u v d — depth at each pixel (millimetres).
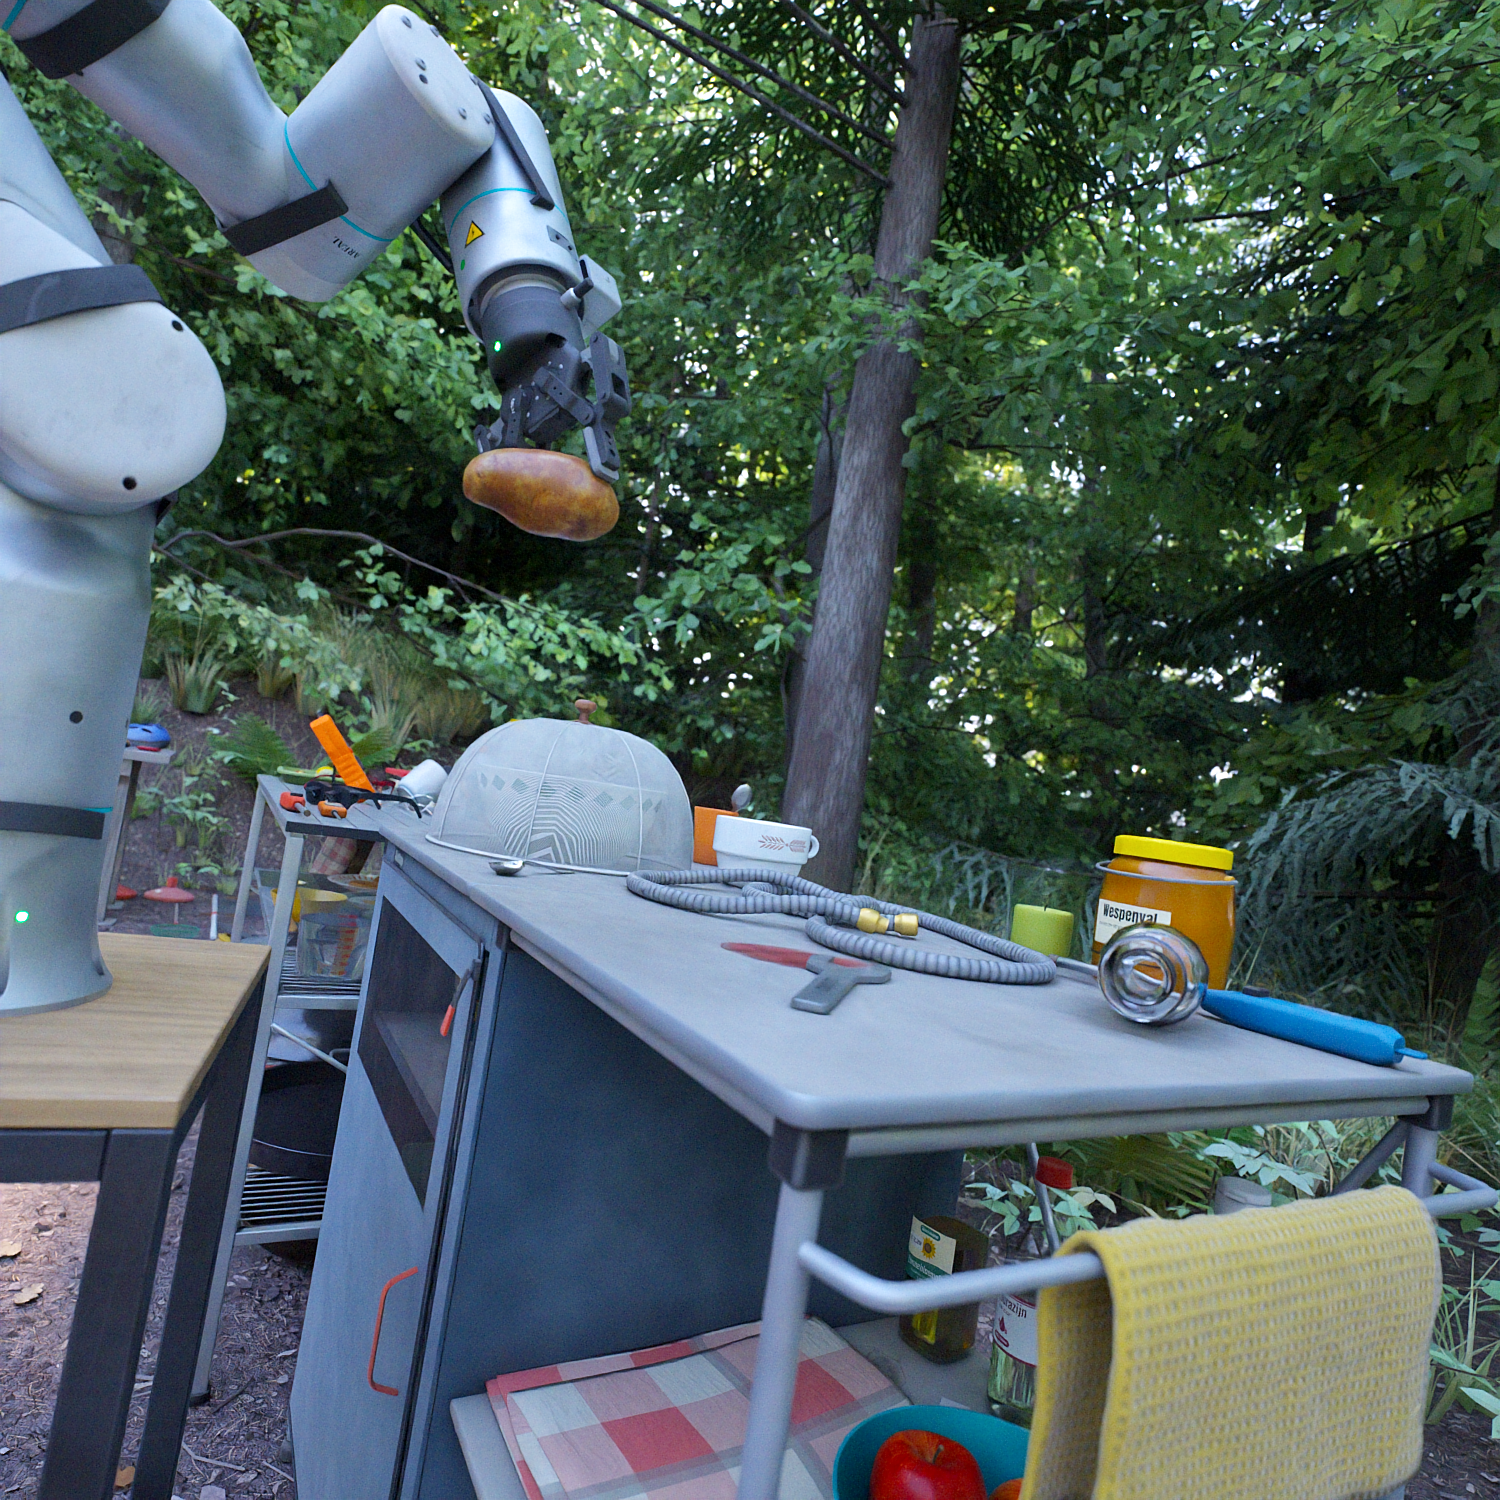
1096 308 3419
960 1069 419
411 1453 714
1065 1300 408
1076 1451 414
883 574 4032
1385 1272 468
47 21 573
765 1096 360
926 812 8190
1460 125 2320
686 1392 730
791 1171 354
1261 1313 416
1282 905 4166
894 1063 412
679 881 1025
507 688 6646
